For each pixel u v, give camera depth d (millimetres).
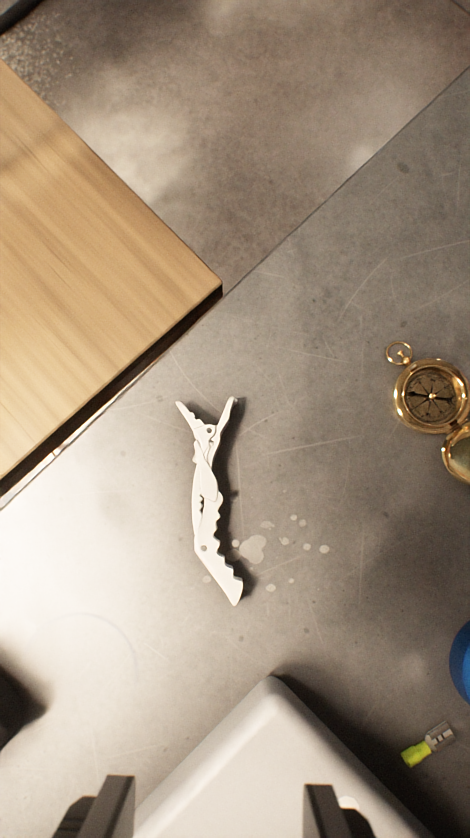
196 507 309
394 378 334
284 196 1343
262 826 252
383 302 341
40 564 320
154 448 329
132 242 403
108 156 1364
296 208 1338
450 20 1413
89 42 1413
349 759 267
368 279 343
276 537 321
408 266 344
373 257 345
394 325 339
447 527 320
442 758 302
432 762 302
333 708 306
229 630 313
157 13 1424
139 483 326
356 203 351
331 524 321
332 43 1405
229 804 254
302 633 313
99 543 321
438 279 343
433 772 301
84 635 314
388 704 306
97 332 393
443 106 361
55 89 1394
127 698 308
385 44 1404
